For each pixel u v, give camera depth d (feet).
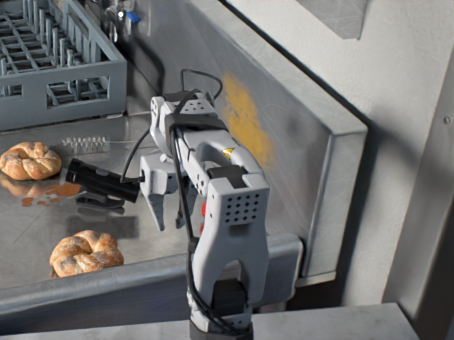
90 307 2.898
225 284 2.372
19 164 3.752
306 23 3.255
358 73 2.951
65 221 3.504
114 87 4.254
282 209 3.251
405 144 2.743
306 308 3.636
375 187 2.957
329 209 2.998
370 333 2.767
